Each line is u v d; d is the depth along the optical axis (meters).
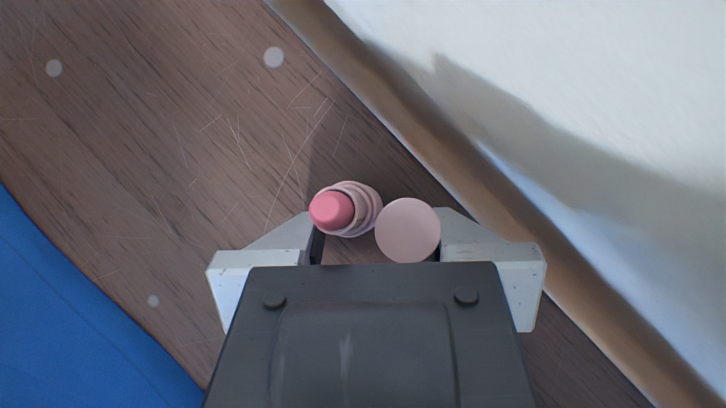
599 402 0.197
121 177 0.221
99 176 0.222
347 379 0.082
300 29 0.485
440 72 0.163
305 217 0.178
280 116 0.212
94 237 0.223
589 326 0.434
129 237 0.221
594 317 0.349
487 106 0.149
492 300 0.114
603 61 0.075
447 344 0.085
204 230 0.216
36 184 0.226
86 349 0.222
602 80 0.080
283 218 0.212
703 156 0.073
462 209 0.203
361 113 0.207
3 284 0.228
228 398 0.096
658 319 0.184
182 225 0.218
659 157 0.085
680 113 0.069
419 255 0.154
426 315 0.091
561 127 0.112
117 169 0.221
